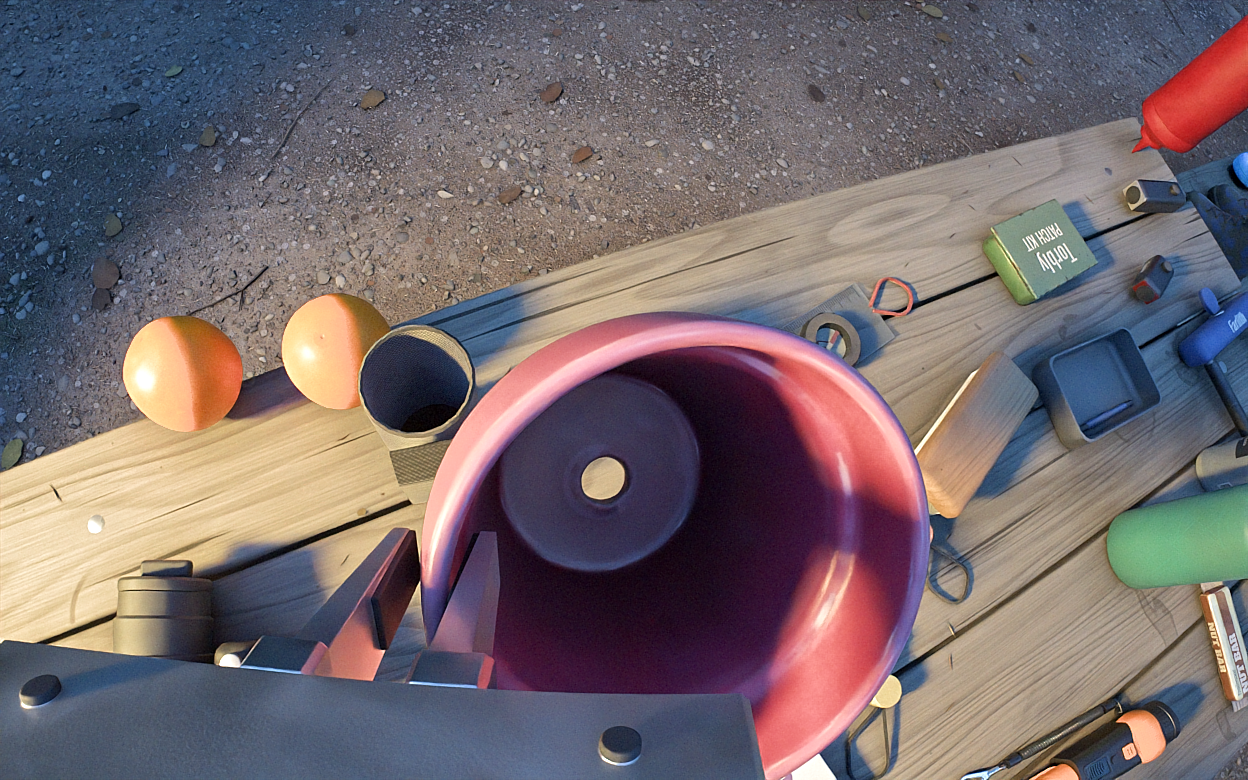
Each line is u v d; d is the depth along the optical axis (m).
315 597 0.430
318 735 0.091
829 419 0.206
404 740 0.092
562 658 0.229
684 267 0.555
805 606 0.227
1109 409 0.599
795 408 0.208
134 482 0.425
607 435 0.277
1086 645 0.525
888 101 1.746
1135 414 0.579
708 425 0.274
